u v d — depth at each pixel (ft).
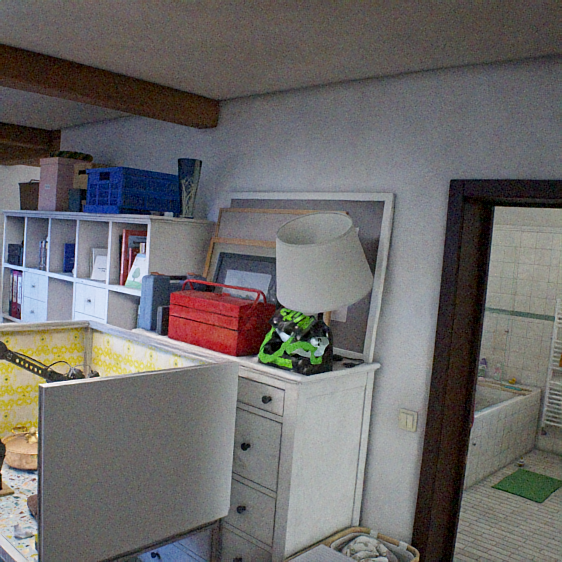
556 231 17.773
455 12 5.646
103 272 10.990
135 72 8.846
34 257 12.827
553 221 17.651
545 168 6.663
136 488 6.330
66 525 5.730
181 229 9.870
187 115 10.005
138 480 6.339
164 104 9.644
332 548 7.787
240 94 9.858
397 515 8.031
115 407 6.032
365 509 8.395
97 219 10.540
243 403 7.708
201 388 6.874
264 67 8.159
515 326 18.685
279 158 9.493
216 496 7.241
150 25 6.709
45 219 12.914
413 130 7.841
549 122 6.618
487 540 12.016
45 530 5.561
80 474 5.799
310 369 7.111
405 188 7.937
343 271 7.171
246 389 7.670
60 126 14.219
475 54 6.827
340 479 7.945
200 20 6.459
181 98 9.876
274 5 5.886
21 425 8.881
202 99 10.193
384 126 8.149
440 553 8.059
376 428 8.271
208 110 10.315
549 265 17.936
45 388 5.436
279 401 7.277
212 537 7.452
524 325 18.484
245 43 7.169
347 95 8.571
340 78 8.420
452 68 7.435
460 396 7.868
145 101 9.377
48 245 11.875
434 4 5.507
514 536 12.235
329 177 8.811
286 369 7.243
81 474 5.808
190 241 10.034
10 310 13.228
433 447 7.607
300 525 7.426
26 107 12.011
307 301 7.287
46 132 14.849
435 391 7.592
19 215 12.851
